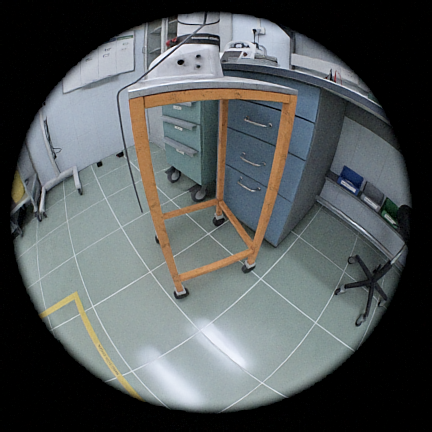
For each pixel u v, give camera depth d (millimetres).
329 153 841
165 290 833
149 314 733
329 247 1006
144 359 559
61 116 1160
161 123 1743
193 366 559
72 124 1324
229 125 777
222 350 621
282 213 792
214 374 531
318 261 938
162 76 326
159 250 1003
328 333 611
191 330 692
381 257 889
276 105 552
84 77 1064
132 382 449
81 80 1063
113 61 1166
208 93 283
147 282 857
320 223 1158
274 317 727
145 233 1087
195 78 331
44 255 875
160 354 591
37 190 1205
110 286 815
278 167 486
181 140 1074
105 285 814
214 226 1138
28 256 829
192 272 695
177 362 569
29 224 1070
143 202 1289
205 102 805
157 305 772
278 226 847
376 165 778
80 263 888
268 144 676
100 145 1736
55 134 1220
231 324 715
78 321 623
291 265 933
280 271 910
